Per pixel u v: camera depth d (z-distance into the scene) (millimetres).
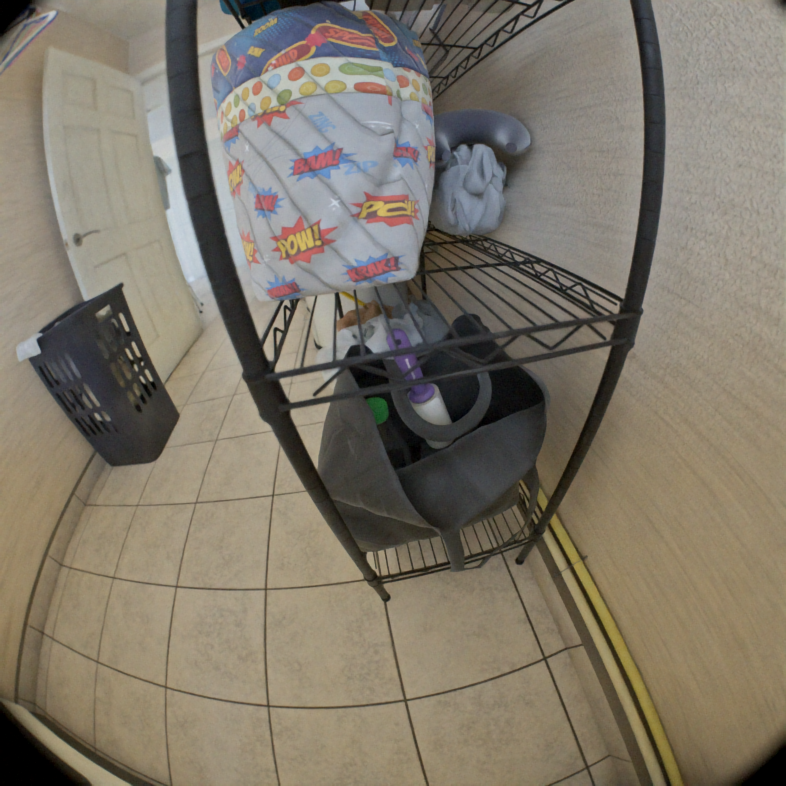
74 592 404
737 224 139
